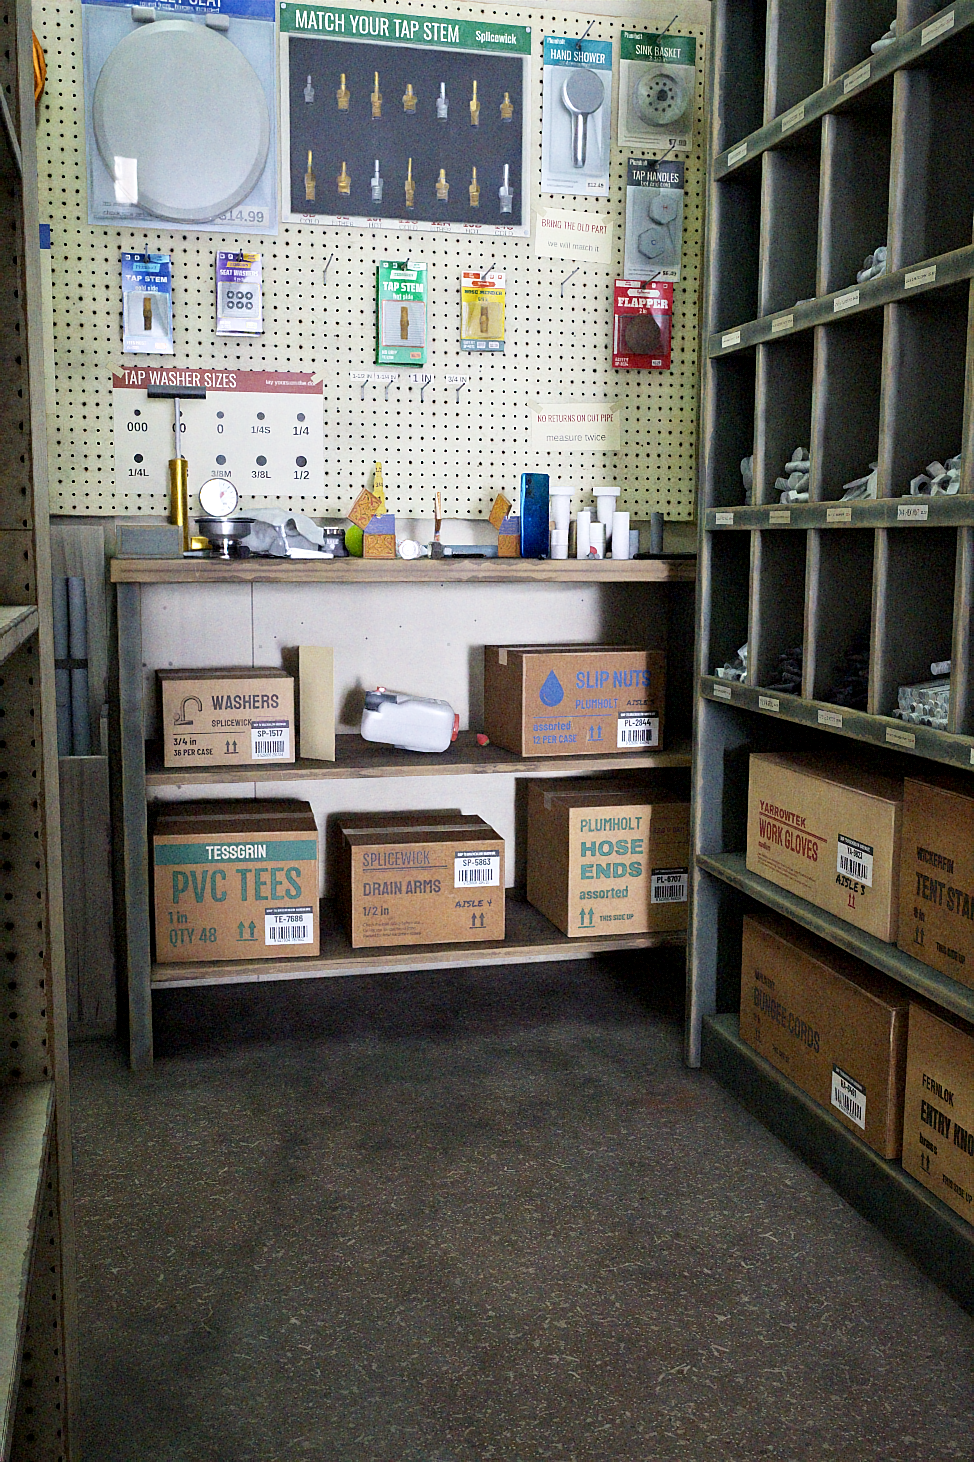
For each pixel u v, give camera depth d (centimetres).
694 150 301.1
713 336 235.7
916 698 185.2
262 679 257.6
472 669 306.2
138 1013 250.7
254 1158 216.8
